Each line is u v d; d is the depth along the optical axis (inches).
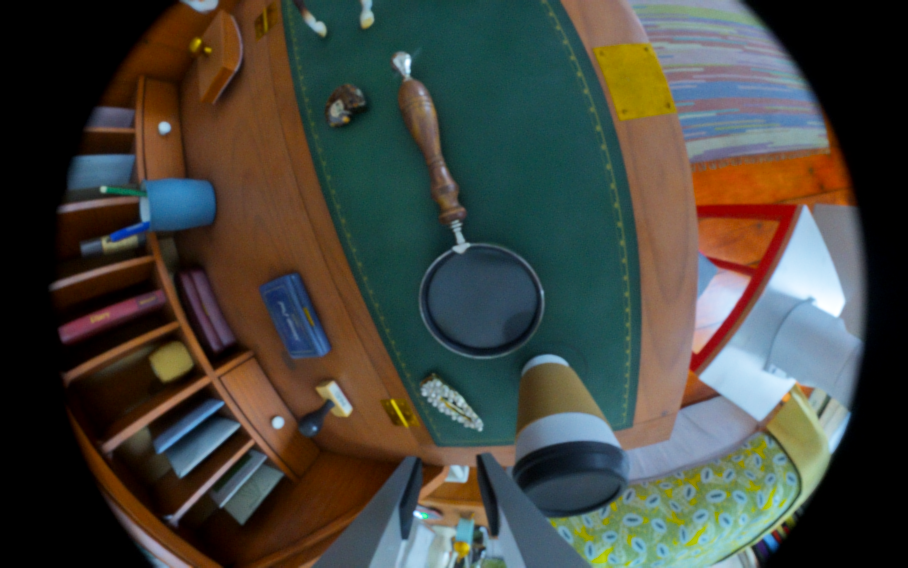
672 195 4.55
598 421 3.85
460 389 8.09
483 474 2.23
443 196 5.18
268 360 10.71
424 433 9.56
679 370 6.04
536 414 4.43
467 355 6.81
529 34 3.91
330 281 7.71
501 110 4.84
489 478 2.10
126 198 4.58
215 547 5.04
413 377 8.37
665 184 4.52
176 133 6.68
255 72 5.36
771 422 19.22
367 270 7.18
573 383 5.09
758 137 17.20
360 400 9.73
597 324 6.18
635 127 4.24
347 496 9.39
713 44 13.84
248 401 9.74
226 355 11.97
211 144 6.88
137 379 6.46
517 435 4.56
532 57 4.16
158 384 7.72
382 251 6.84
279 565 5.19
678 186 4.43
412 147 5.59
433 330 6.73
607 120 4.35
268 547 6.02
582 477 3.02
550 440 3.59
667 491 23.16
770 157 17.48
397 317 7.56
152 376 7.48
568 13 3.43
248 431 9.07
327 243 7.20
